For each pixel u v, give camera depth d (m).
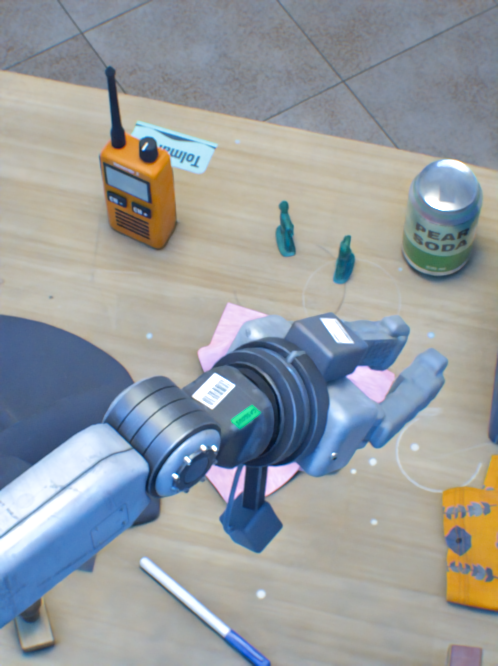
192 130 1.610
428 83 2.778
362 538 1.405
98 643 1.361
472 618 1.369
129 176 1.449
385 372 1.479
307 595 1.381
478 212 1.448
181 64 2.800
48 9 2.862
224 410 0.836
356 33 2.831
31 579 0.772
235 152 1.597
